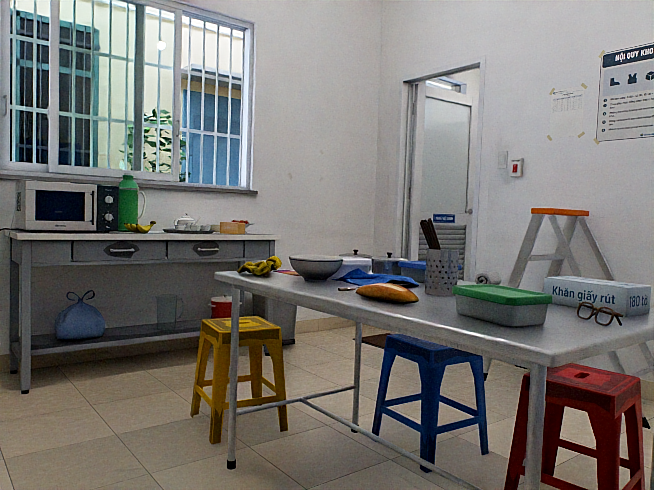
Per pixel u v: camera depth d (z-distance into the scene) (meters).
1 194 2.903
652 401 2.852
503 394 2.881
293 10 3.977
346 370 3.227
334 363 3.371
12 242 2.870
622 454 2.177
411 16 4.256
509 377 3.201
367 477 1.909
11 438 2.125
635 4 2.932
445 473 1.530
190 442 2.146
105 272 3.264
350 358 3.506
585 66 3.152
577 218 3.114
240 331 2.201
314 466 1.979
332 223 4.333
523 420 1.702
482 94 3.721
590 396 1.569
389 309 1.258
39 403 2.512
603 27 3.069
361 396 2.769
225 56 5.343
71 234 2.687
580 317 1.222
